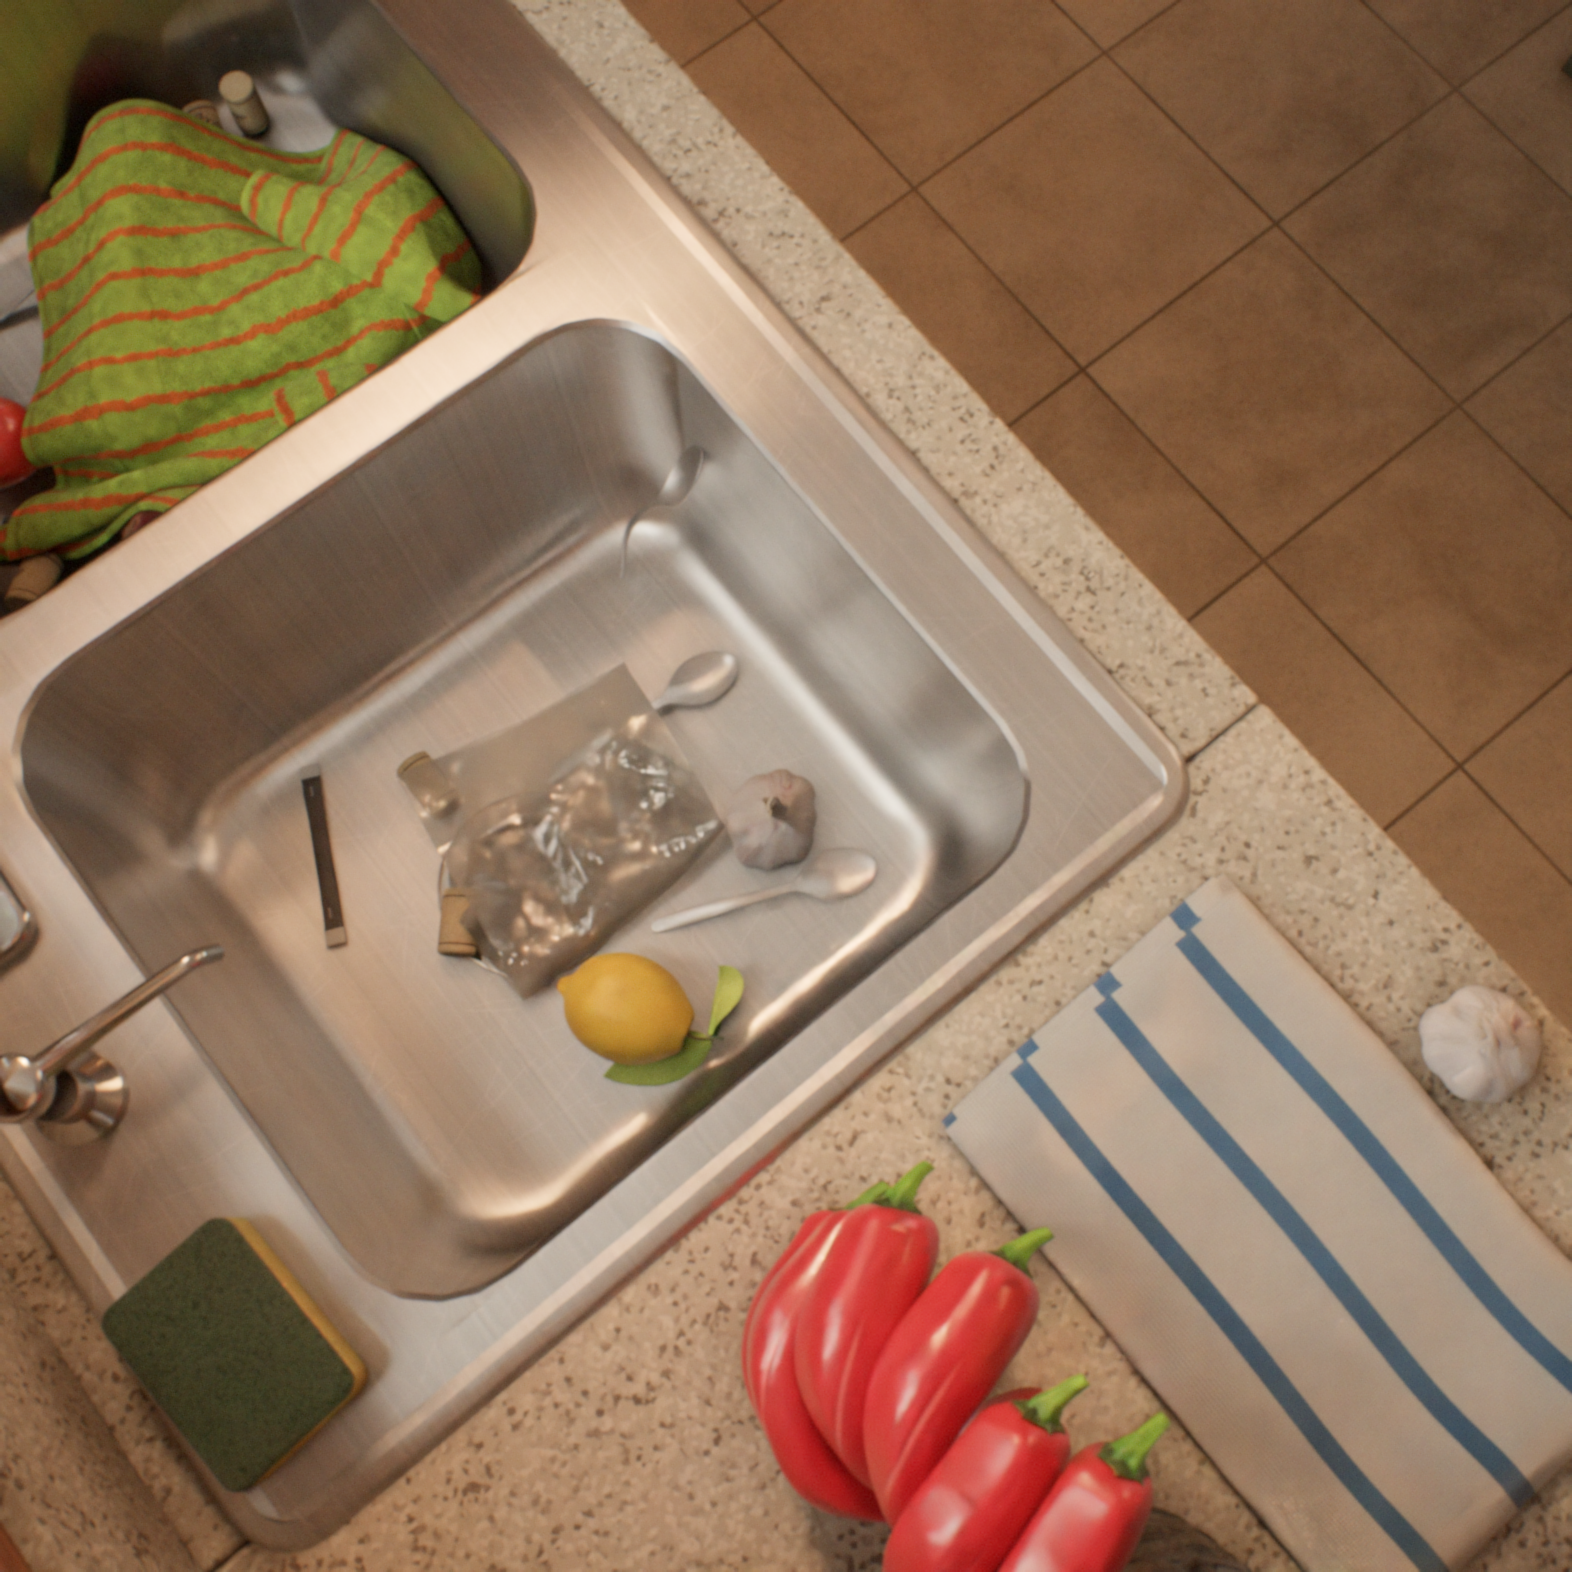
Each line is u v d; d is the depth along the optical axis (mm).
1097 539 807
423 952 937
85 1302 704
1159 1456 695
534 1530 683
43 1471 614
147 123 996
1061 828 765
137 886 821
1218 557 1793
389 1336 700
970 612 793
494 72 871
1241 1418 694
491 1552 680
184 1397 662
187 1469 687
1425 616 1778
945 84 1951
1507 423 1843
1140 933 754
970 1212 720
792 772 969
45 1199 711
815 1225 691
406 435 824
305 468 808
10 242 1051
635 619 994
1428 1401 696
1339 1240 714
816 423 819
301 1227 711
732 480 881
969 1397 596
